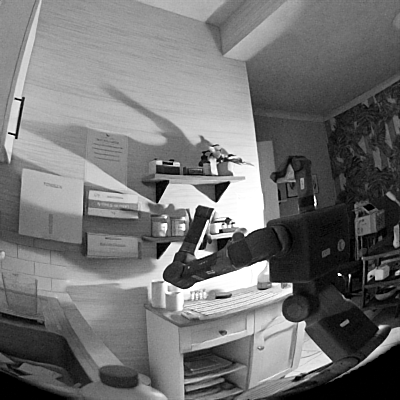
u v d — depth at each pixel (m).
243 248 0.673
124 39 1.777
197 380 0.456
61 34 1.590
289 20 1.777
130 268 1.041
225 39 2.115
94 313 0.808
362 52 2.638
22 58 0.974
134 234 1.161
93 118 1.420
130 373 0.096
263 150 2.706
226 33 2.124
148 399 0.060
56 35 1.571
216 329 0.691
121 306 0.885
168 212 1.302
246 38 1.920
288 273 0.618
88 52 1.614
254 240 0.669
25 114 1.256
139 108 1.574
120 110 1.516
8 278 0.742
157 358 0.634
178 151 1.532
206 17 2.144
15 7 1.062
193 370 0.546
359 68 2.920
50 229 0.929
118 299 0.907
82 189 1.102
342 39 2.428
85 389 0.062
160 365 0.587
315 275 0.570
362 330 0.329
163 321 0.756
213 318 0.710
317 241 0.650
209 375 0.497
